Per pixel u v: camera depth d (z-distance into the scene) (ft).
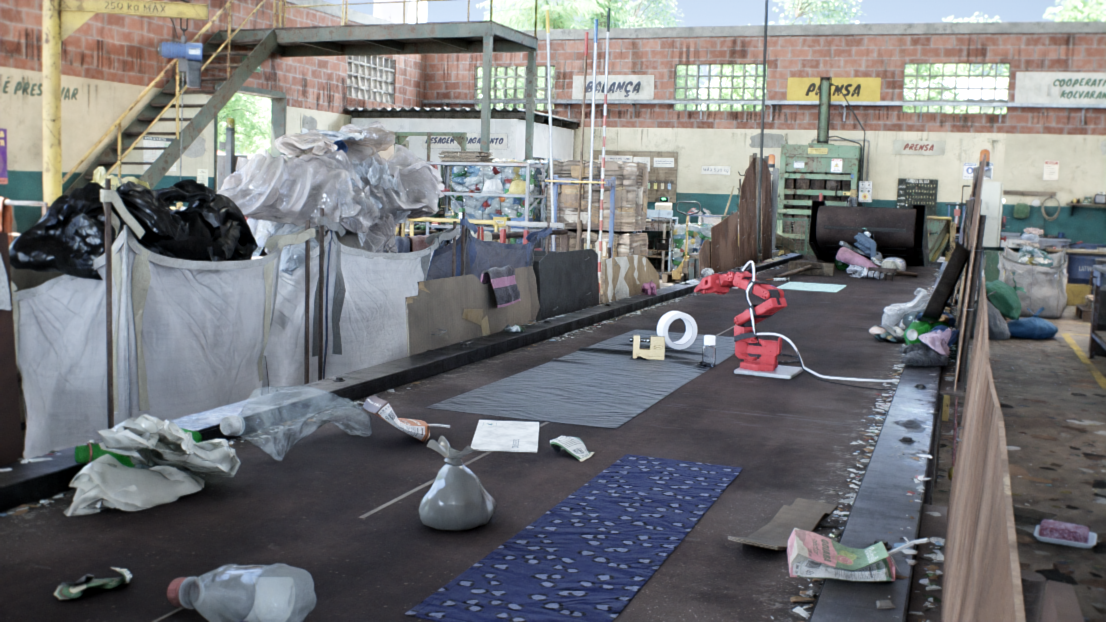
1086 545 13.087
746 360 9.015
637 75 60.662
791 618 3.703
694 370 8.959
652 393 7.857
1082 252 46.043
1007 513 1.474
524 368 8.797
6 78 36.762
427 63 65.404
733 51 58.619
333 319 12.836
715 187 59.608
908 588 3.710
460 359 8.733
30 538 4.231
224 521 4.558
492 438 6.246
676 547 4.428
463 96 64.725
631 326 11.834
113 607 3.583
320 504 4.858
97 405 9.671
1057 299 40.642
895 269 19.950
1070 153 52.904
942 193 55.299
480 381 8.133
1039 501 15.232
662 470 5.657
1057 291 40.666
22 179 37.751
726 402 7.615
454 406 7.152
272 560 4.107
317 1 54.071
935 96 101.086
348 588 3.850
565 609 3.718
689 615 3.706
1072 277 51.552
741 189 21.580
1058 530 13.257
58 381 9.617
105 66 41.137
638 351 9.466
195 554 4.137
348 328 13.034
